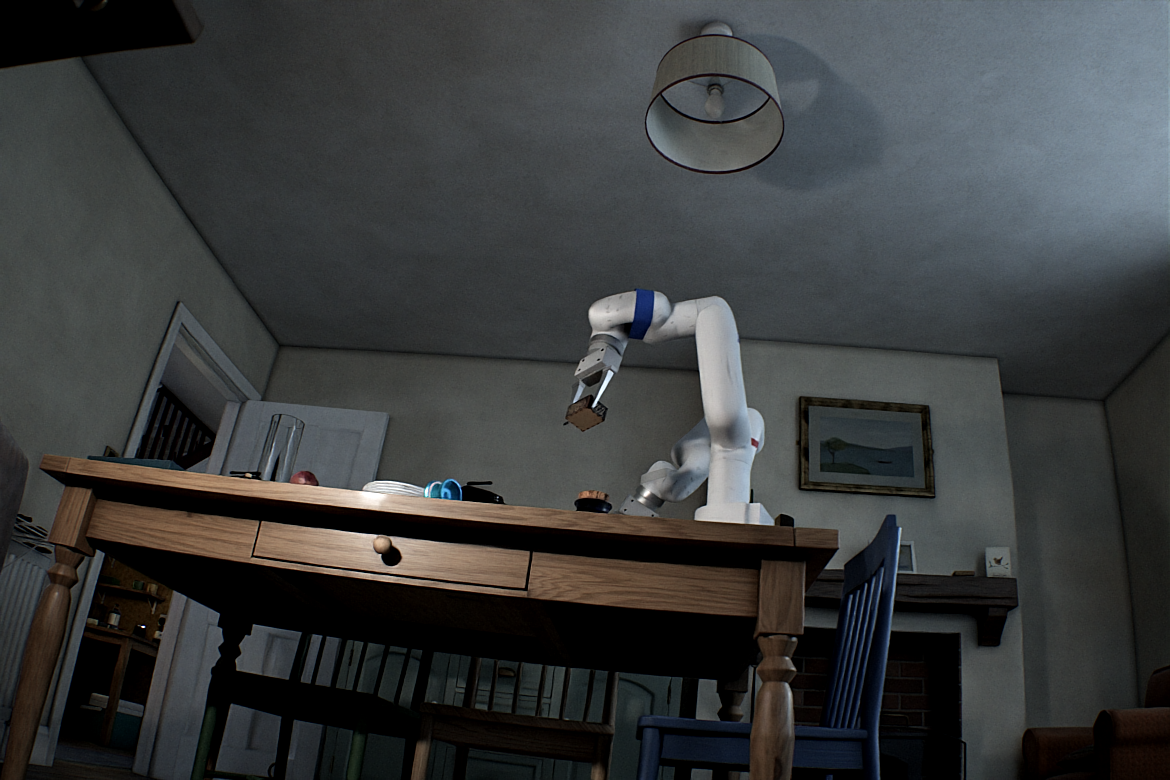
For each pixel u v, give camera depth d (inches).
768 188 117.64
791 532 51.11
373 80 106.00
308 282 154.00
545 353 169.45
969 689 123.70
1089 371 149.99
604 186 121.64
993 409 145.86
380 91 107.81
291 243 142.70
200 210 135.62
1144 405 142.08
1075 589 142.46
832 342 153.18
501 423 166.62
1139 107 91.22
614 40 96.57
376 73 104.79
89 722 191.81
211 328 149.78
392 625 82.03
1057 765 109.57
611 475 160.06
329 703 68.76
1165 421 133.96
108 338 118.73
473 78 104.49
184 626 145.63
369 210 132.29
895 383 149.67
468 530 54.97
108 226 115.81
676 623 74.96
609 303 68.56
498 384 170.70
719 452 62.21
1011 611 128.81
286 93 109.05
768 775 46.05
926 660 139.01
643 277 141.72
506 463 162.61
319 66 104.11
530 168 119.70
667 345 161.27
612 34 95.74
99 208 113.05
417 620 70.73
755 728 47.96
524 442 164.41
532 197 125.68
